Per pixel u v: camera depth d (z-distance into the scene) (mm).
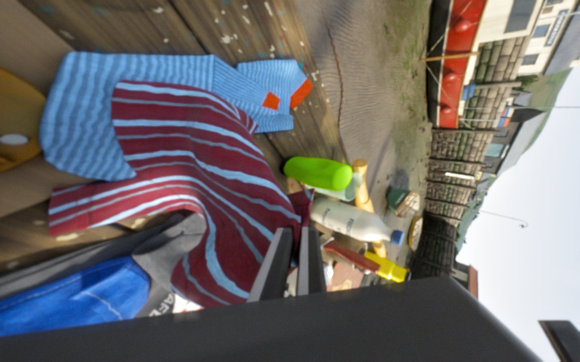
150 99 161
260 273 58
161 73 177
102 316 165
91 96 143
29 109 121
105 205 172
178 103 172
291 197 136
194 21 207
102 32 158
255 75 269
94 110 144
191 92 173
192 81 197
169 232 209
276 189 118
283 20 302
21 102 118
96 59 142
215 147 135
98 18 155
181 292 114
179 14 199
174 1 191
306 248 76
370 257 771
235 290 97
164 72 179
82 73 138
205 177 158
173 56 189
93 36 154
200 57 205
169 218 216
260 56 280
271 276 57
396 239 354
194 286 107
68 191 144
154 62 173
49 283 151
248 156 136
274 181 125
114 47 164
